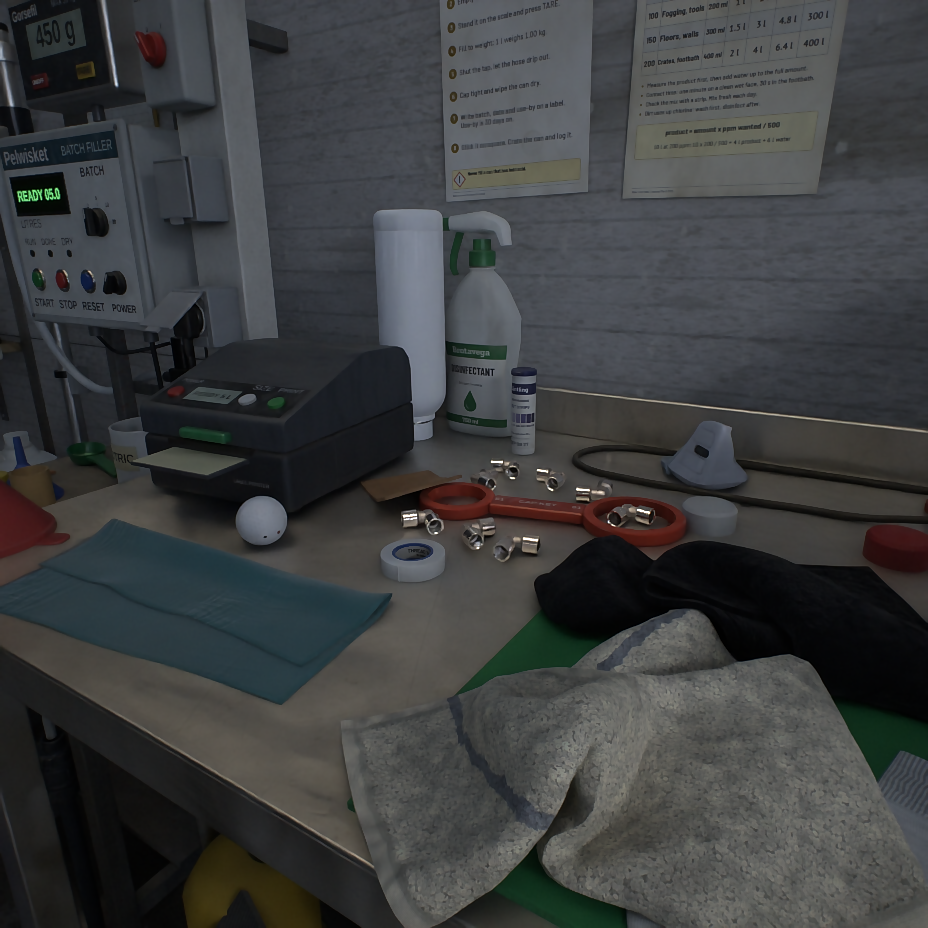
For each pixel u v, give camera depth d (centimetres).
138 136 84.5
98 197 88.2
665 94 76.2
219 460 63.9
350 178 102.6
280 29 100.4
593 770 26.0
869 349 72.5
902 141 66.4
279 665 42.3
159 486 73.8
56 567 55.1
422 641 44.7
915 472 70.5
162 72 77.3
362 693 39.7
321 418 66.1
